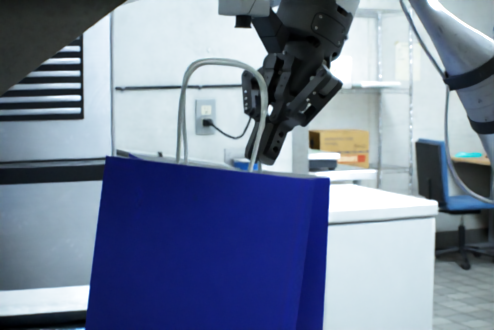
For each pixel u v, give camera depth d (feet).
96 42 7.724
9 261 7.271
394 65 23.438
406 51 23.523
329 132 21.458
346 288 11.800
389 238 11.971
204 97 10.572
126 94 10.242
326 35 3.115
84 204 7.461
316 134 21.600
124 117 10.254
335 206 11.834
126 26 10.180
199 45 10.502
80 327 5.650
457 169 24.371
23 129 7.559
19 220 7.277
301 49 3.156
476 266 22.202
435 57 23.865
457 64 4.392
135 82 10.268
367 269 11.889
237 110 10.728
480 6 24.272
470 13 24.169
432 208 12.176
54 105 7.631
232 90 10.687
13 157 7.546
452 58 4.388
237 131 10.748
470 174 24.537
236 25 3.035
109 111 7.813
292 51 3.185
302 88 3.119
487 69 4.362
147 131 10.362
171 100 10.434
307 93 3.036
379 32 23.070
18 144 7.553
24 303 6.152
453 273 21.461
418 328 12.251
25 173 7.262
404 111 23.643
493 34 24.271
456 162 23.985
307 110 3.105
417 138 23.844
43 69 7.573
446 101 4.474
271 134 3.105
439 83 23.966
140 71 10.279
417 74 23.690
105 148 7.824
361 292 11.885
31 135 7.587
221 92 10.641
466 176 24.494
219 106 10.645
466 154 23.723
